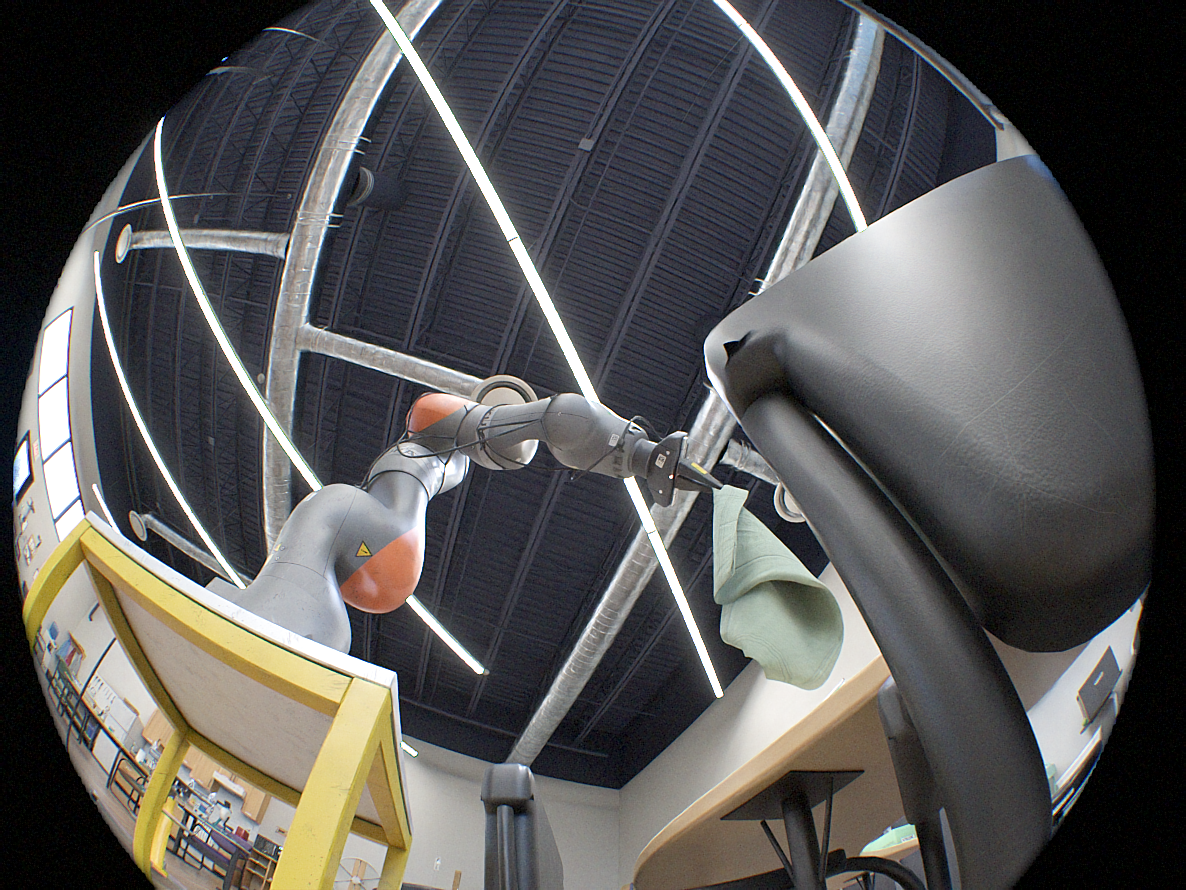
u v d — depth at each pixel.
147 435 3.364
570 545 6.091
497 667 7.411
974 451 0.083
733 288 4.314
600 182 3.473
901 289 0.140
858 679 0.270
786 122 3.202
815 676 0.379
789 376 0.191
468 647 7.175
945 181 2.905
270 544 4.322
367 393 5.071
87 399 3.443
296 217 2.617
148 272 3.625
